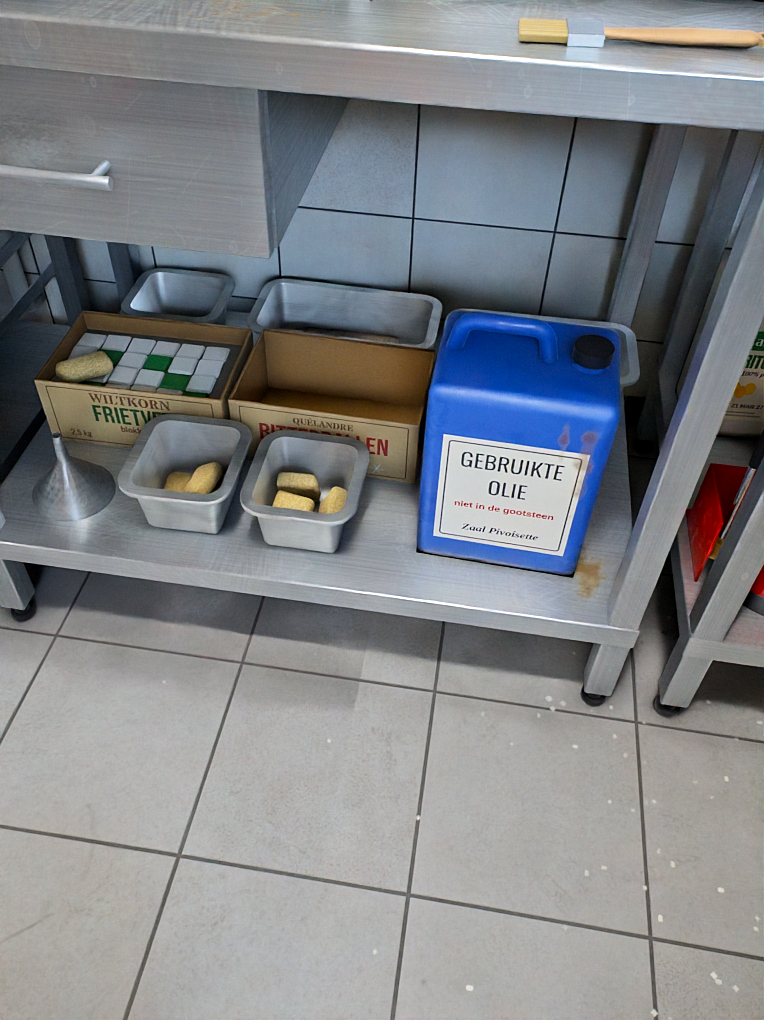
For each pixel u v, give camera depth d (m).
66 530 1.239
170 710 1.263
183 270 1.561
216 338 1.418
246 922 1.059
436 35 0.674
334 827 1.145
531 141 1.389
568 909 1.080
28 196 0.810
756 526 0.976
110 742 1.224
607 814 1.169
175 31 0.669
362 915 1.068
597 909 1.081
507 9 0.724
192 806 1.161
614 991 1.017
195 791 1.176
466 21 0.700
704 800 1.187
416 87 0.669
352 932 1.054
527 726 1.259
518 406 1.005
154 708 1.264
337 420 1.261
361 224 1.536
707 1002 1.012
